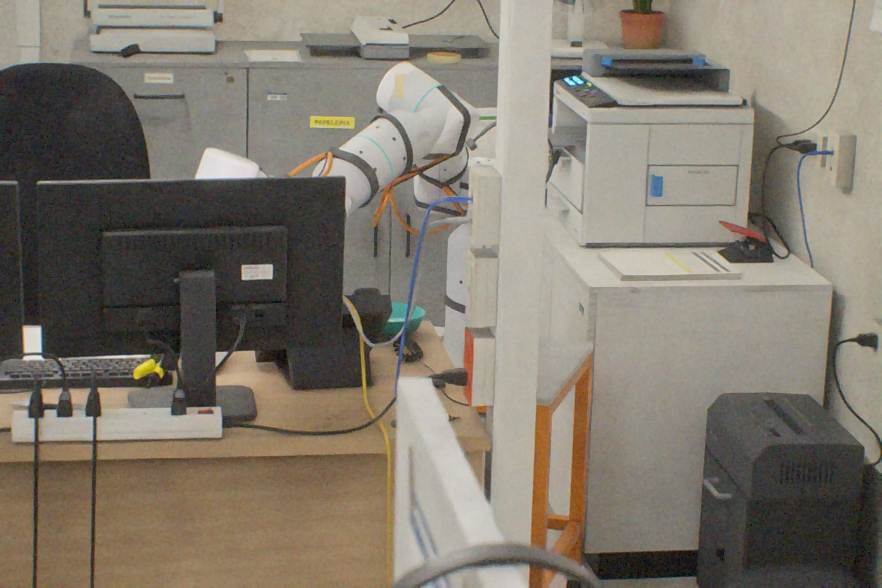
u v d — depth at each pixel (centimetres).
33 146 422.3
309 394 339.6
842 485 409.2
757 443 408.5
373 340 354.0
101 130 420.5
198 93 526.5
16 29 562.0
